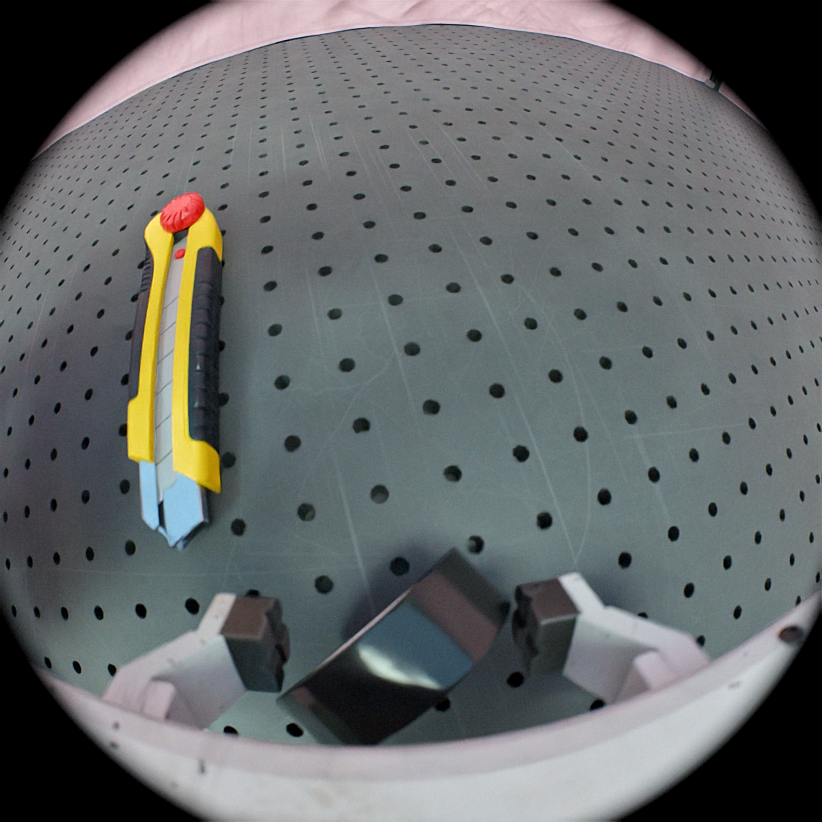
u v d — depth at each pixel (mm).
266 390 151
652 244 190
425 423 147
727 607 116
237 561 126
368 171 206
